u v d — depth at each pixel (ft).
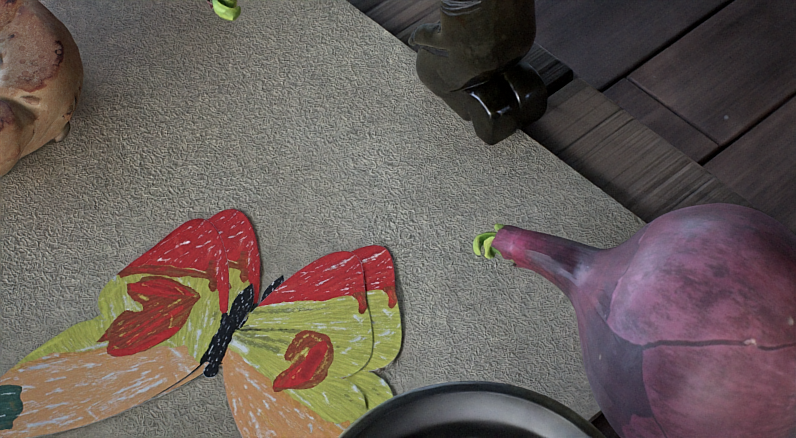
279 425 1.531
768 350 1.333
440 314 1.610
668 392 1.347
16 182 1.754
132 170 1.757
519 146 1.751
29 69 1.739
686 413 1.348
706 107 5.084
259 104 1.812
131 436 1.535
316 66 1.847
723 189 1.709
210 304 1.629
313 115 1.797
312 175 1.739
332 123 1.787
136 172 1.755
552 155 1.740
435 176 1.729
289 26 1.892
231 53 1.868
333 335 1.596
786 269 1.359
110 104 1.824
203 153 1.768
